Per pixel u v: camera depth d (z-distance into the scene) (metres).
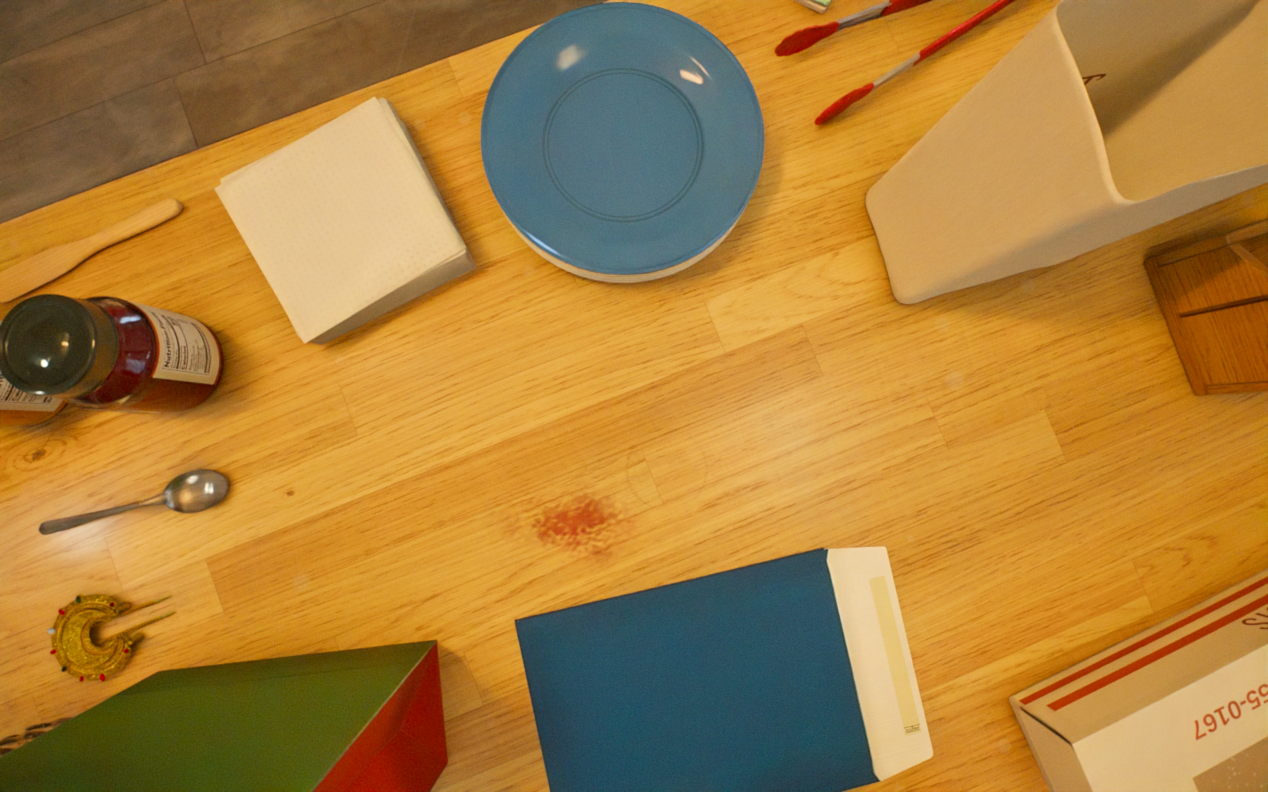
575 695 0.444
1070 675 0.451
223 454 0.455
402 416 0.460
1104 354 0.478
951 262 0.386
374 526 0.454
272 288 0.433
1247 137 0.327
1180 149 0.364
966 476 0.469
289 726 0.329
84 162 1.390
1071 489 0.470
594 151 0.450
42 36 1.408
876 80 0.467
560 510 0.459
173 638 0.445
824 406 0.469
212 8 1.424
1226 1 0.309
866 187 0.482
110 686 0.441
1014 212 0.320
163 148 1.397
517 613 0.453
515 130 0.440
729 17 0.489
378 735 0.362
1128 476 0.472
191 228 0.466
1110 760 0.384
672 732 0.444
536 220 0.433
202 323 0.452
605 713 0.444
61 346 0.350
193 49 1.416
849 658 0.452
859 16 0.470
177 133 1.401
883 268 0.478
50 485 0.450
